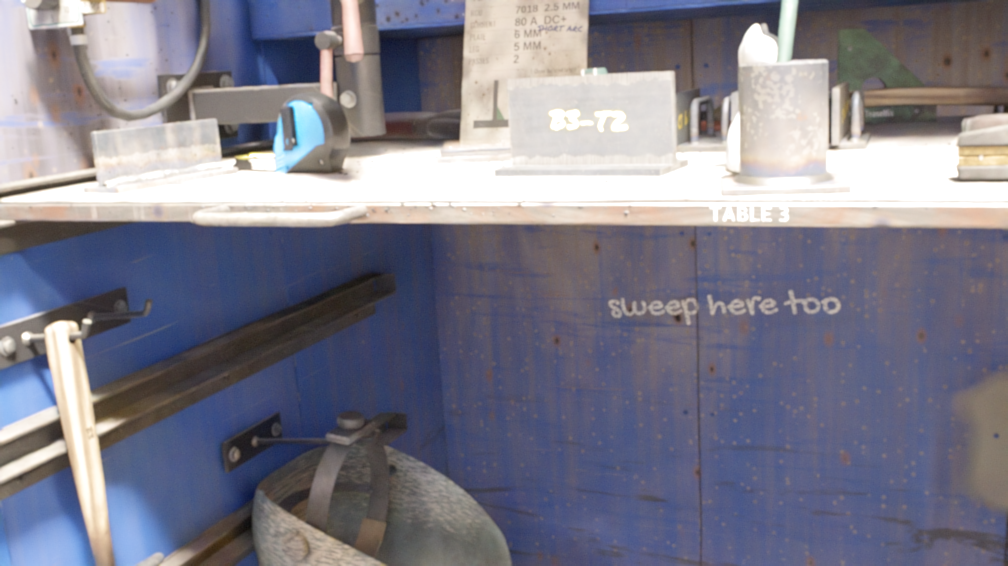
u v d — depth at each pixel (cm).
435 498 138.6
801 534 167.0
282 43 138.7
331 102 97.9
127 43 112.0
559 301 174.4
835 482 163.0
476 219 76.1
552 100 88.5
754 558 171.1
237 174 104.2
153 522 118.0
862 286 154.9
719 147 98.4
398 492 140.9
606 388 174.6
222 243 128.2
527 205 74.3
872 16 146.2
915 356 154.1
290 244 141.9
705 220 69.6
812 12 149.2
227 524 128.2
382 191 83.0
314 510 122.9
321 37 106.3
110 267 110.7
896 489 159.5
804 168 69.4
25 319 99.2
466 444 187.6
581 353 175.0
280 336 138.6
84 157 106.8
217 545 127.8
